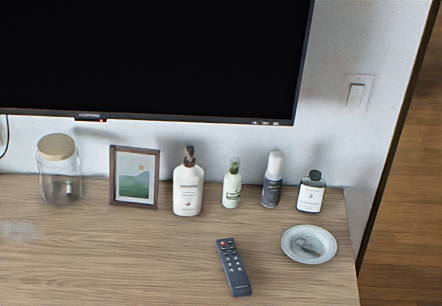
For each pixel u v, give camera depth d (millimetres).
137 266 1852
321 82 1831
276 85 1689
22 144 2022
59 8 1575
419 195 3295
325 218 1976
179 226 1949
